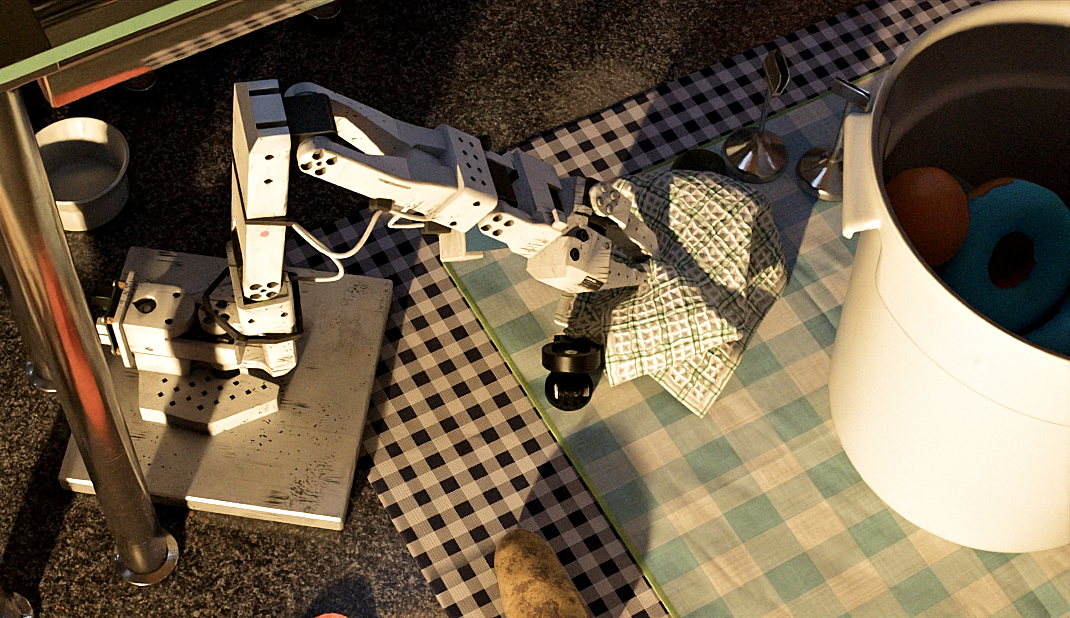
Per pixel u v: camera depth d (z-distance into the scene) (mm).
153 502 1082
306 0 724
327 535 1079
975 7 990
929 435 993
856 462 1093
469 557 1073
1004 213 1004
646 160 1257
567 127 1271
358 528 1082
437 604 1055
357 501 1093
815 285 1199
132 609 1044
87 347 843
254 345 1097
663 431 1128
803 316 1184
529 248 1045
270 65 1296
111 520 993
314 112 930
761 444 1126
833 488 1109
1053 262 1026
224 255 1196
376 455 1111
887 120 967
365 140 978
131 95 1275
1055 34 1019
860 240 1012
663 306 1114
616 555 1078
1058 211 1015
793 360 1163
